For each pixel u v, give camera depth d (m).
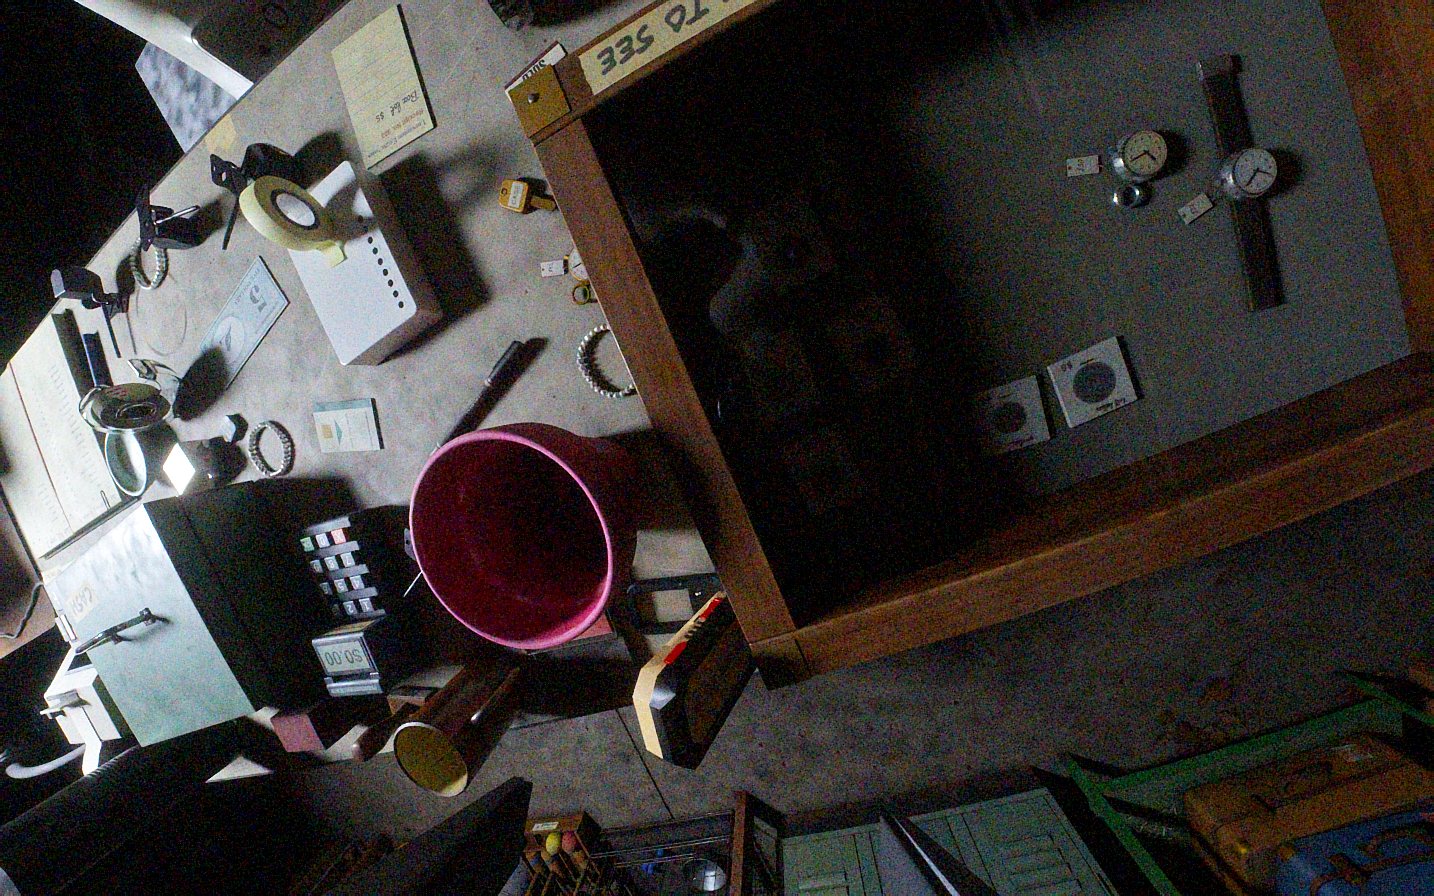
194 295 0.362
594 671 0.358
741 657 0.268
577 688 0.364
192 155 0.337
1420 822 0.658
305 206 0.277
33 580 0.508
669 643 0.237
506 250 0.308
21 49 1.213
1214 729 0.994
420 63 0.292
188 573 0.311
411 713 0.380
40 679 0.882
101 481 0.413
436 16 0.284
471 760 0.287
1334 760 0.801
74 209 1.288
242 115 0.322
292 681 0.351
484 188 0.302
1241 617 0.942
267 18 0.322
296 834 1.693
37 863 0.282
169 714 0.345
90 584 0.333
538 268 0.306
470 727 0.293
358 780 1.532
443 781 0.304
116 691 0.358
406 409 0.345
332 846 1.576
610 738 1.286
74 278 0.342
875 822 1.116
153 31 0.279
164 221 0.314
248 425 0.377
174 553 0.307
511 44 0.281
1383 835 0.649
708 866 1.311
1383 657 0.899
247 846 1.802
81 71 1.184
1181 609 0.963
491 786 1.411
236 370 0.367
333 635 0.335
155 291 0.370
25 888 0.273
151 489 0.419
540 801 1.386
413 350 0.334
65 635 0.446
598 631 0.337
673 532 0.327
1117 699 1.025
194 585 0.312
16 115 1.268
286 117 0.316
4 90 1.259
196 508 0.332
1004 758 1.101
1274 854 0.742
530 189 0.292
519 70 0.283
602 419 0.319
